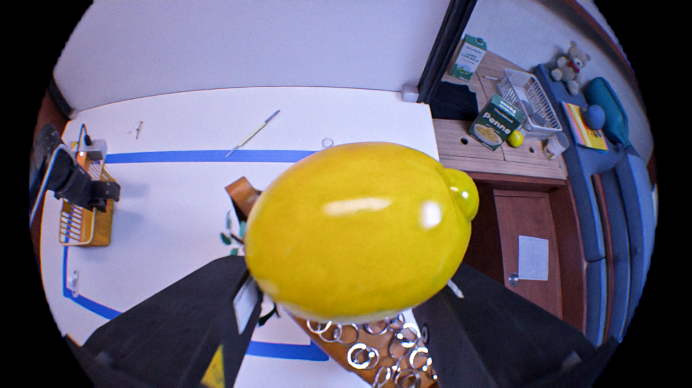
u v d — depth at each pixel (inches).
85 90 17.57
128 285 14.87
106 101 20.15
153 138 19.26
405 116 21.39
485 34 43.23
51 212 15.60
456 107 36.73
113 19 11.70
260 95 21.28
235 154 19.14
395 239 2.32
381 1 14.31
